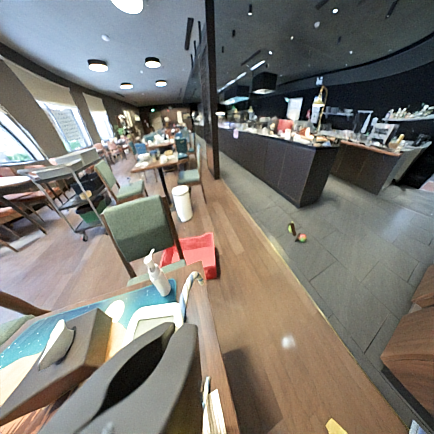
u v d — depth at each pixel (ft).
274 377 2.341
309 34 8.213
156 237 2.342
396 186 9.715
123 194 5.416
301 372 2.351
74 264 4.341
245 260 4.574
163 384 0.190
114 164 17.047
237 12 6.712
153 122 47.685
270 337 2.877
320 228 5.748
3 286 3.588
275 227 5.888
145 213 2.110
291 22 7.276
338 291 3.549
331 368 2.323
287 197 7.715
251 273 4.183
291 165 6.761
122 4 5.146
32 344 0.875
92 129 15.449
